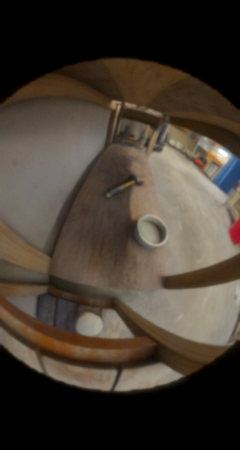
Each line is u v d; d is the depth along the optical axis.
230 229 1.089
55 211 0.477
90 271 0.383
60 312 0.309
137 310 0.471
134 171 0.827
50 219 0.440
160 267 0.443
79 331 0.257
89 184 0.633
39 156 0.230
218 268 0.176
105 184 0.659
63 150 0.358
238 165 1.273
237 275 0.103
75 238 0.440
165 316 0.454
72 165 0.517
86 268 0.386
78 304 0.368
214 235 0.947
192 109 0.137
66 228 0.454
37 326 0.063
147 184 0.757
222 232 1.041
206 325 0.360
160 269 0.438
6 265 0.164
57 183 0.423
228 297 0.510
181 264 0.675
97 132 0.692
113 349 0.062
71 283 0.492
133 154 1.069
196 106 0.094
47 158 0.277
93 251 0.428
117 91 0.203
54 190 0.415
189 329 0.372
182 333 0.358
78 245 0.427
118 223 0.523
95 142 0.764
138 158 1.024
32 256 0.231
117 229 0.504
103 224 0.504
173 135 3.324
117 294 0.510
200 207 1.159
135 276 0.404
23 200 0.229
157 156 1.813
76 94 0.127
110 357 0.051
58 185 0.439
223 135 0.124
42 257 0.291
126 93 0.220
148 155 1.244
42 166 0.270
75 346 0.055
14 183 0.170
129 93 0.213
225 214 1.412
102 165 0.788
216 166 1.955
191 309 0.479
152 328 0.123
